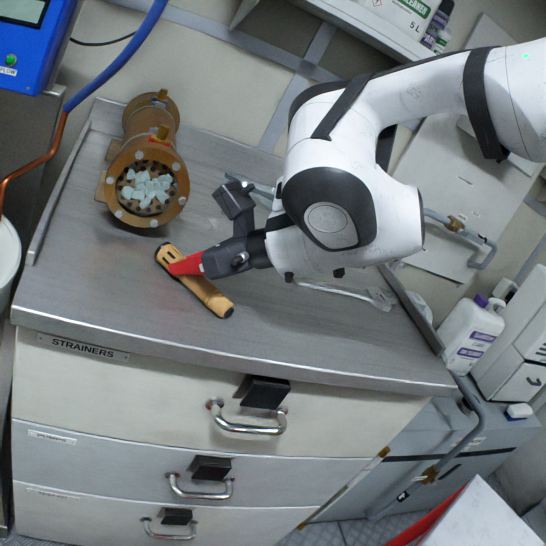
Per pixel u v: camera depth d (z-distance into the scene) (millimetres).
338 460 842
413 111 439
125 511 810
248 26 909
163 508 822
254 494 857
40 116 735
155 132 676
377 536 1432
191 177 970
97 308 508
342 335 713
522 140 312
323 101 450
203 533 947
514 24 1004
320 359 632
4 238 708
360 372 649
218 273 543
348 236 438
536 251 1574
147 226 662
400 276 1468
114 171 598
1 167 767
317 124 431
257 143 1090
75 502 758
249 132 1068
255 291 704
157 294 585
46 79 630
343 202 402
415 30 829
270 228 518
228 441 713
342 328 731
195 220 809
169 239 714
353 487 1215
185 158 1053
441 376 746
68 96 902
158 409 627
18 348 505
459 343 1319
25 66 557
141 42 601
